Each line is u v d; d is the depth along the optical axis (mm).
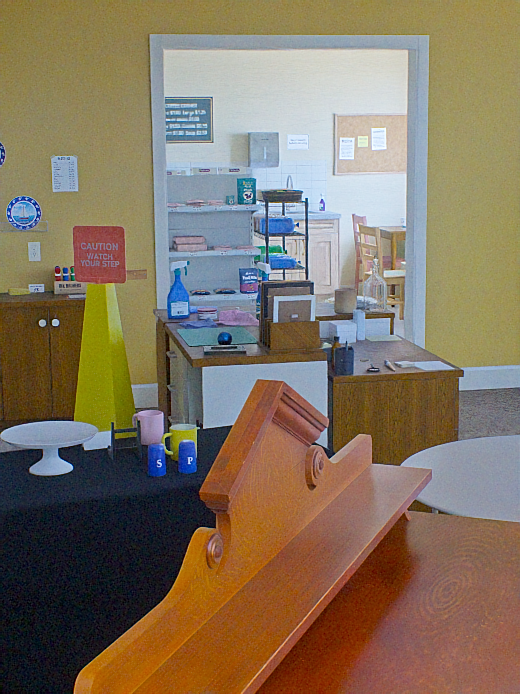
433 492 3281
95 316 5394
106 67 7207
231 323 5483
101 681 1465
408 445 4930
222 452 1834
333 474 2327
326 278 11582
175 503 3330
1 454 3706
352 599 2125
